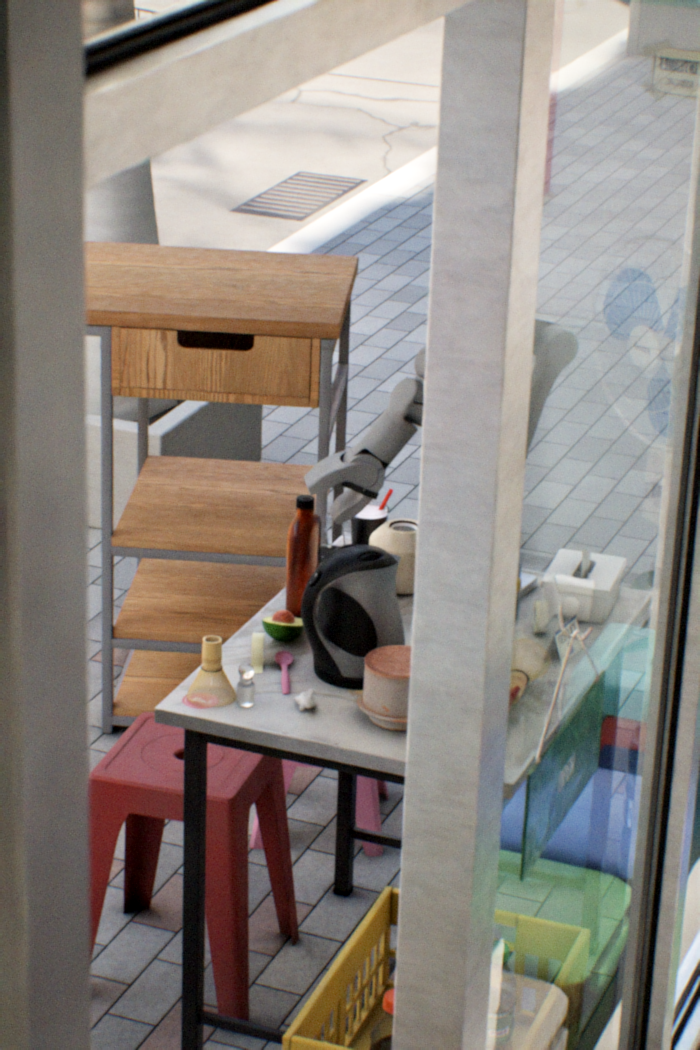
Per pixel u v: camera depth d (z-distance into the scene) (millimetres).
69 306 996
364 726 3931
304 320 5073
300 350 5088
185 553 5291
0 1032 1087
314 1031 3509
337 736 3897
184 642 5380
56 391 998
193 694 4017
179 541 5282
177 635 5373
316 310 5138
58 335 991
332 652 4028
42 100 944
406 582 4394
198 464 5705
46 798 1057
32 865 1056
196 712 3959
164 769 4393
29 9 922
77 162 980
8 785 1036
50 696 1043
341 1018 3631
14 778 1034
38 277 967
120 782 4351
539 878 4690
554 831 2527
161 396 5156
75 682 1063
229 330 5089
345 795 4782
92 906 4440
